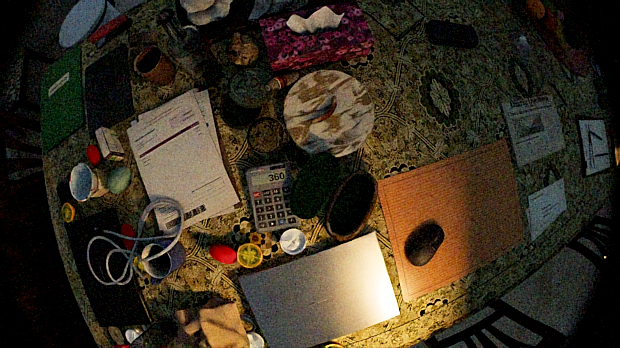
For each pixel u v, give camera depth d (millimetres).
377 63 675
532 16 482
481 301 636
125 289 624
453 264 644
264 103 640
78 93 663
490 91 672
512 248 645
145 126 657
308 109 662
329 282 627
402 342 632
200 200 648
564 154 663
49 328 954
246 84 632
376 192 613
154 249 618
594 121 653
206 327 587
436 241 614
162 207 647
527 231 651
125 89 666
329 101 663
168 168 652
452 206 652
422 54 677
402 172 661
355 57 669
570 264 1382
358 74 673
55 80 667
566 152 663
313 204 633
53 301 1104
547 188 652
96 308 620
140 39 626
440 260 645
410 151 663
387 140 665
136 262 622
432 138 665
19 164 672
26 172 1428
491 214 650
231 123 661
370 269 628
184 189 649
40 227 1223
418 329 636
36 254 1108
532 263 641
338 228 641
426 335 632
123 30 680
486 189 654
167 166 652
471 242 647
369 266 629
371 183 638
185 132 657
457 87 672
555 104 672
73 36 856
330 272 628
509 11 690
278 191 639
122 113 662
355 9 596
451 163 658
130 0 1491
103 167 663
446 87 672
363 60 675
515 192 653
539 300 1371
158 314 641
